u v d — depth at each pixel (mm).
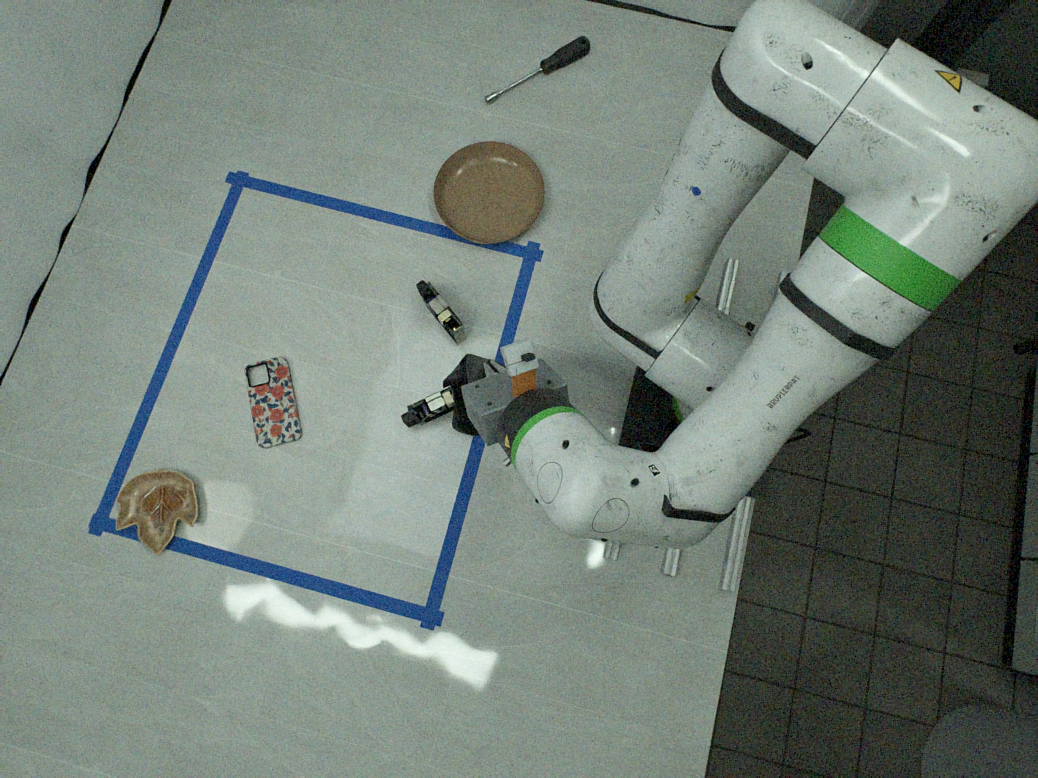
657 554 1101
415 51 1316
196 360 1178
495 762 1033
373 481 1130
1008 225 558
